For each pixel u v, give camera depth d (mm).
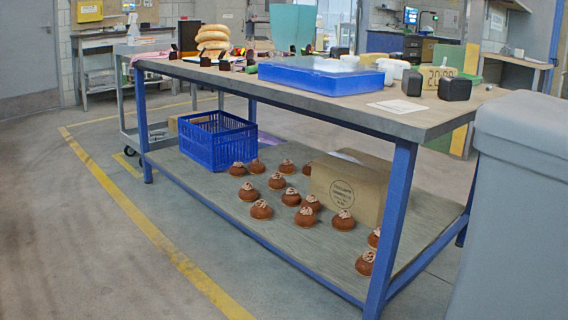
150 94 4610
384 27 4888
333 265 1249
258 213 1486
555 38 2982
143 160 2167
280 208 1608
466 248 826
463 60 2621
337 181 1542
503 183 711
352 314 1294
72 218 1783
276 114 3838
